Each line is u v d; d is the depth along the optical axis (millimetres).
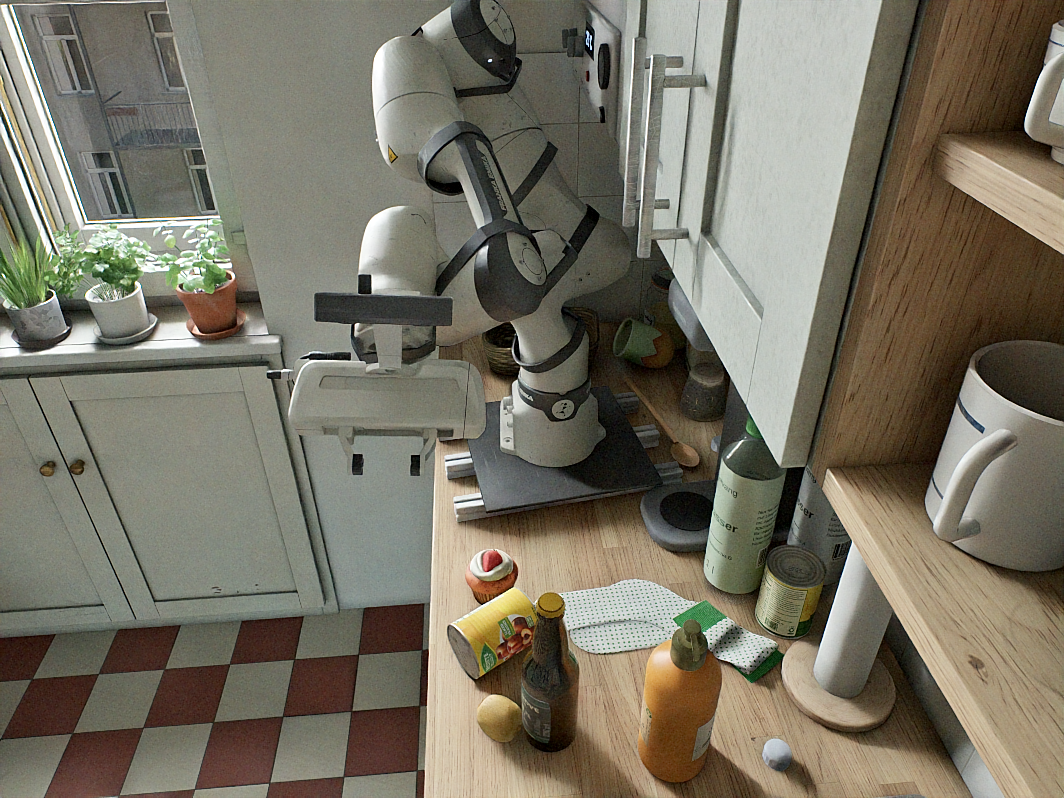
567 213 1132
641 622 1068
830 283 427
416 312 706
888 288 408
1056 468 362
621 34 992
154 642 2161
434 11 1395
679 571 1147
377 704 1992
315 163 1529
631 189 728
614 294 1737
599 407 1435
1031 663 358
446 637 1054
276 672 2075
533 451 1294
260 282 1661
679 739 829
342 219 1597
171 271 1584
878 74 365
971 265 405
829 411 468
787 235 467
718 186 617
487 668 973
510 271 852
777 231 502
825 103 408
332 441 1912
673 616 1073
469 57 1040
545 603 810
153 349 1687
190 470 1887
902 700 966
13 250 1692
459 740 929
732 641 1040
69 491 1883
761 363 522
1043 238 301
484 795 874
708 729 837
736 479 975
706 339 970
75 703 2005
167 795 1802
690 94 656
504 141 1114
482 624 978
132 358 1693
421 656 2114
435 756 913
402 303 704
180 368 1727
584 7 1215
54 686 2048
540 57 1445
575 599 1102
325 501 2018
